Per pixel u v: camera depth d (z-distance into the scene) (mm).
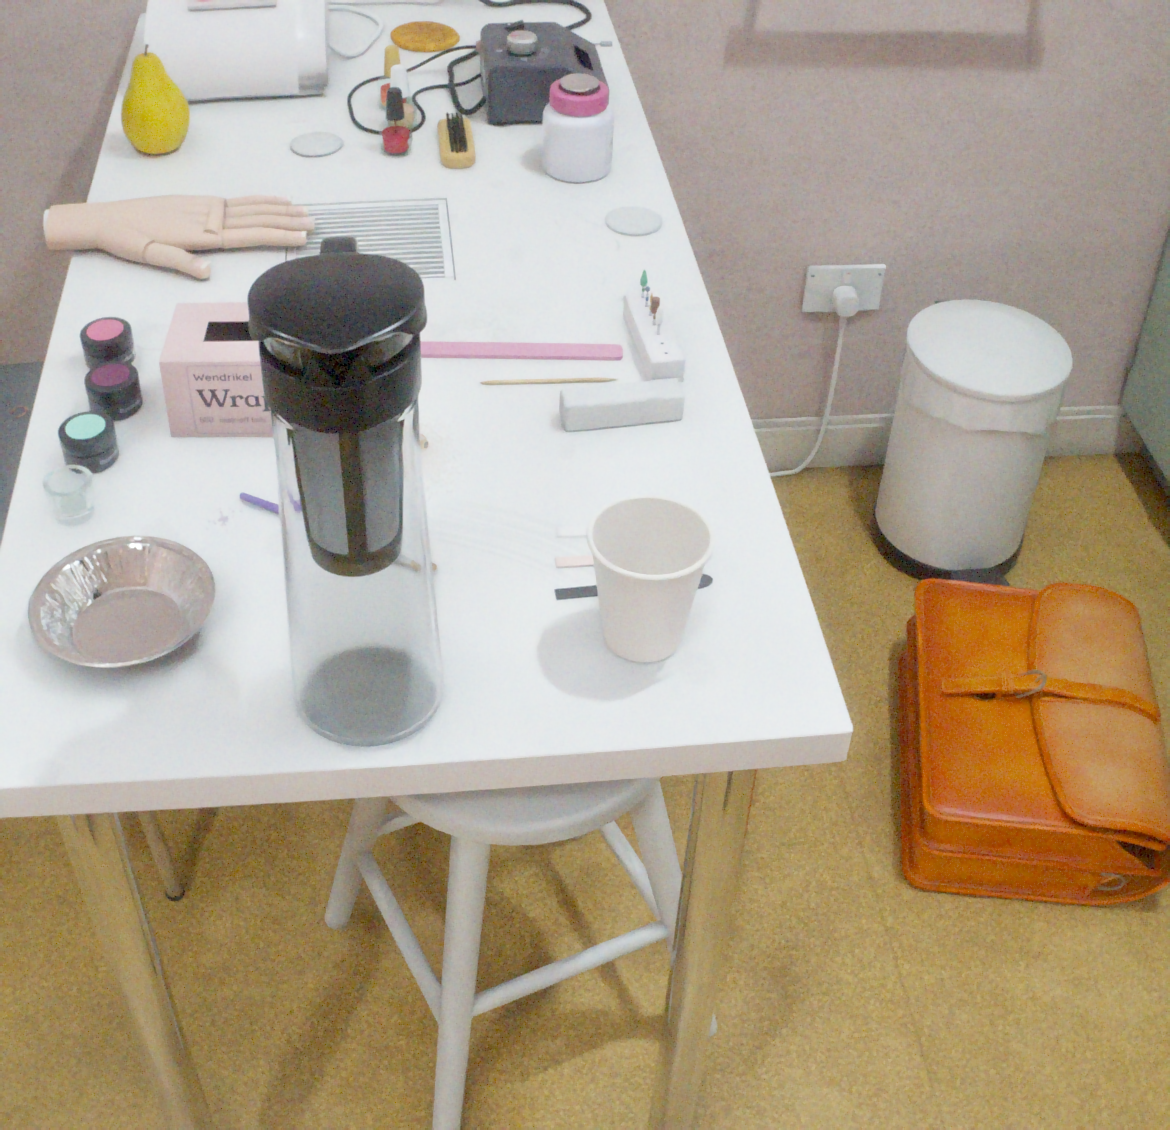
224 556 1074
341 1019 1653
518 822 1301
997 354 2003
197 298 1318
